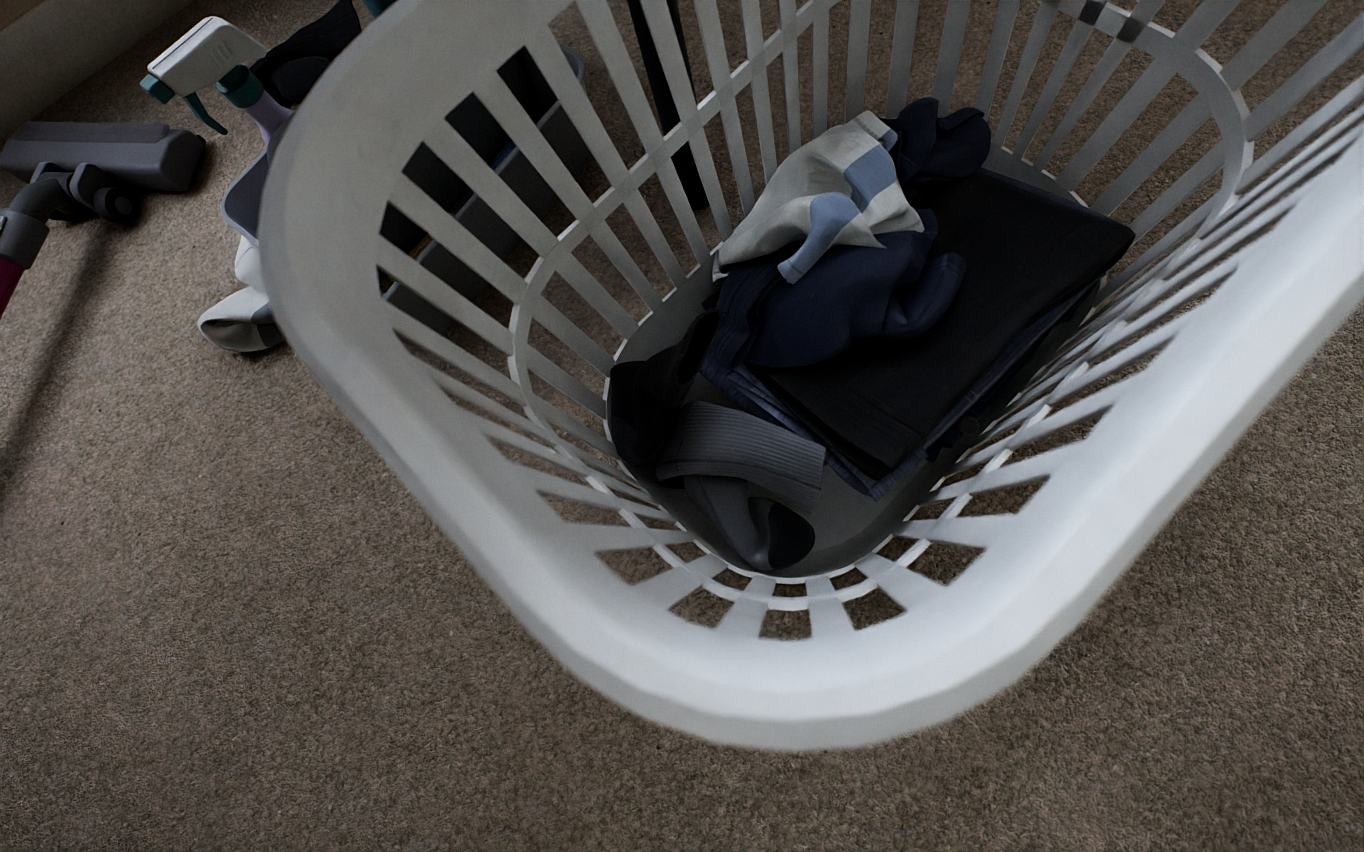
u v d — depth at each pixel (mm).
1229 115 463
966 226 567
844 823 556
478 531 259
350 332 305
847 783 564
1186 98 703
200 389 801
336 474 735
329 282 326
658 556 649
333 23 897
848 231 512
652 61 568
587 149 782
